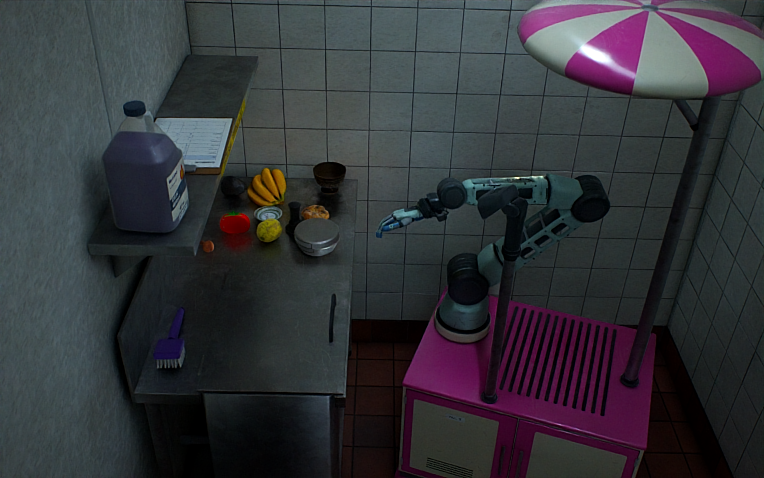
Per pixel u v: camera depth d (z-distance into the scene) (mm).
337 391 2045
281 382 2066
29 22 1448
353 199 2825
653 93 1657
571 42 1749
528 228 2437
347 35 2672
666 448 3040
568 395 2415
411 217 2286
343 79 2765
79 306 1729
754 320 2647
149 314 2170
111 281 1937
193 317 2286
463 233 3146
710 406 2972
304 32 2667
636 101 2807
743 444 2705
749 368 2674
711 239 2997
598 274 3263
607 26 1772
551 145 2912
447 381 2454
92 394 1822
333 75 2757
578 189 2300
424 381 2452
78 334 1727
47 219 1548
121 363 2030
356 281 3293
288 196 2832
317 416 2089
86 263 1765
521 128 2872
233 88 2448
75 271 1701
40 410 1536
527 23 1883
